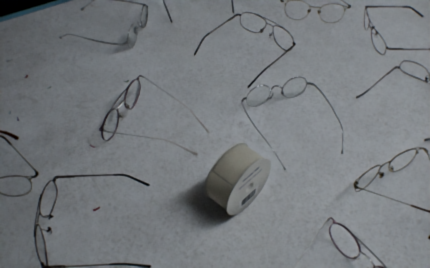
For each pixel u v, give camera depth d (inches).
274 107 33.57
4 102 33.13
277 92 34.58
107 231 26.76
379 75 36.13
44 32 38.40
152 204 28.01
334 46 38.29
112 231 26.77
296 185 29.21
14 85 34.27
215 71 35.89
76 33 38.43
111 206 27.84
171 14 40.51
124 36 38.36
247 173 25.55
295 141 31.55
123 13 40.41
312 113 33.29
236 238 26.71
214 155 30.57
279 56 37.27
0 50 36.77
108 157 30.22
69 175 27.81
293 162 30.38
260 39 38.61
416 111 33.72
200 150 30.81
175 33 38.81
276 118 32.88
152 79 35.11
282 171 29.88
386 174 29.97
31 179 28.94
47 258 25.59
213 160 30.30
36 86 34.27
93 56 36.62
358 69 36.52
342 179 29.61
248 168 25.39
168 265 25.53
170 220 27.34
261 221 27.47
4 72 35.15
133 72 35.55
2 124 31.79
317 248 26.44
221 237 26.72
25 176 27.01
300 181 29.42
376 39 39.05
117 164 29.87
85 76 35.11
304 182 29.38
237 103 33.73
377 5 42.30
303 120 32.82
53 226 26.87
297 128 32.32
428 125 32.86
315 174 29.81
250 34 39.01
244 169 25.46
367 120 33.00
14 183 28.71
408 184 29.51
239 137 31.64
